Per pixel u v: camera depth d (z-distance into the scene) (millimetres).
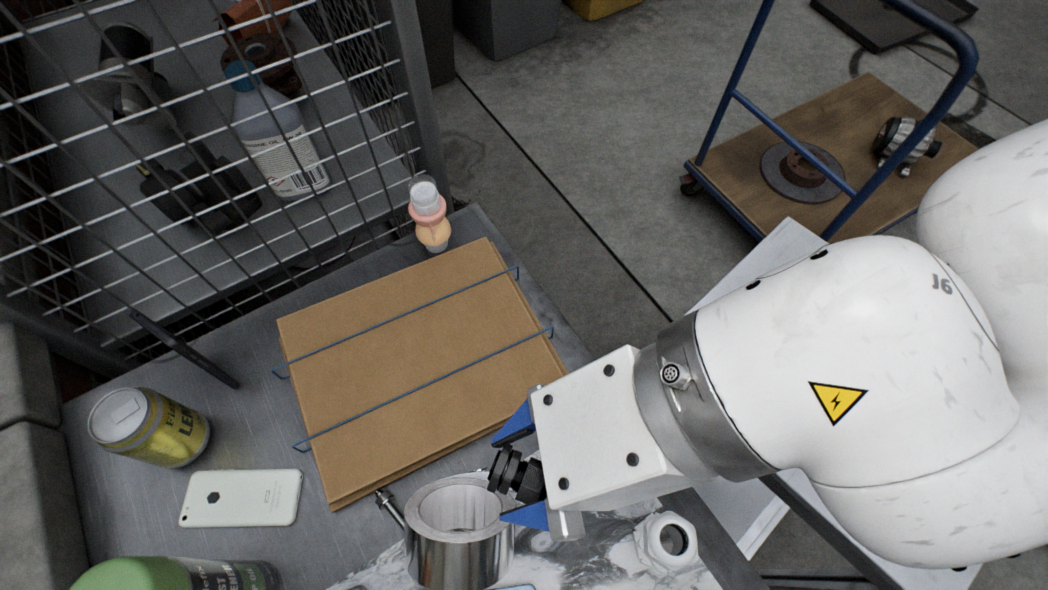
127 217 844
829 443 181
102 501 558
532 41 2255
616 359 249
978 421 162
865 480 176
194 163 873
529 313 643
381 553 530
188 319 1147
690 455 214
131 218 843
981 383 162
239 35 1043
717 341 202
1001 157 190
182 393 617
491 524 453
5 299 590
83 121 957
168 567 366
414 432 561
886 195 1635
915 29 2315
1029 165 181
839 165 1686
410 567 453
